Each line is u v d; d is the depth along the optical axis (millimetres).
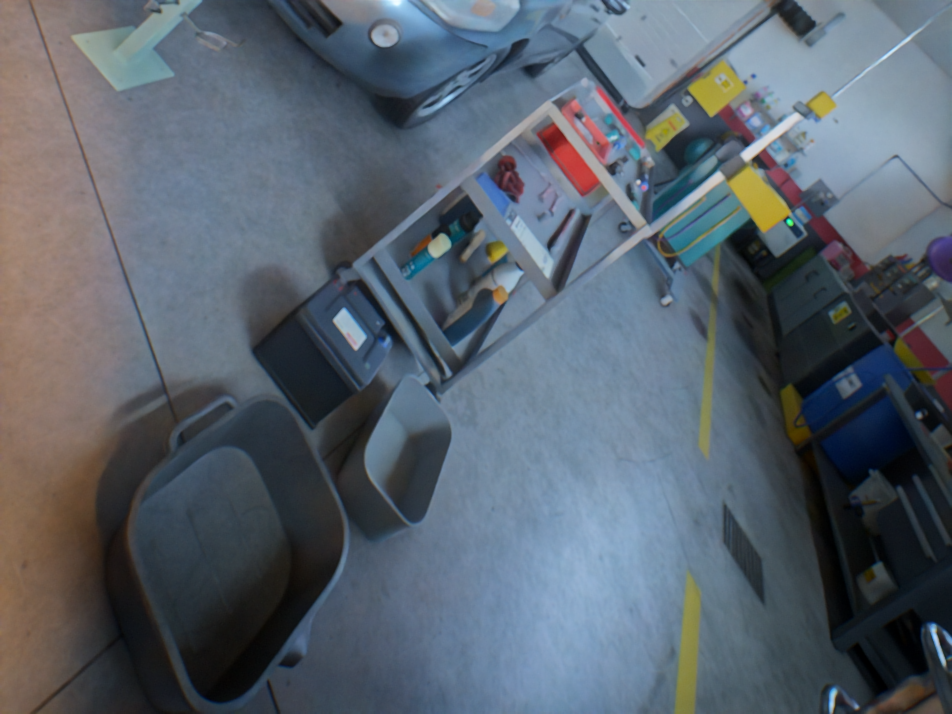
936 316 5422
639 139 2268
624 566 1817
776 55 8554
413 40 1880
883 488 3570
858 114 8071
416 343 1580
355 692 1031
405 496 1358
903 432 3921
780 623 2328
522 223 1723
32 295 1045
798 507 3332
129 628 843
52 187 1201
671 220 4507
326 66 2426
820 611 2677
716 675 1817
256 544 1059
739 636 2050
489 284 1743
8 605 784
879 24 8209
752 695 1891
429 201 1579
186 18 1563
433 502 1421
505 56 2930
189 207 1432
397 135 2514
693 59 8819
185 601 928
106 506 932
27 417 928
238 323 1328
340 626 1082
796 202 8097
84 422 982
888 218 7722
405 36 1858
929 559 2574
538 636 1403
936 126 7755
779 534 2883
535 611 1444
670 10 9078
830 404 4190
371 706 1036
